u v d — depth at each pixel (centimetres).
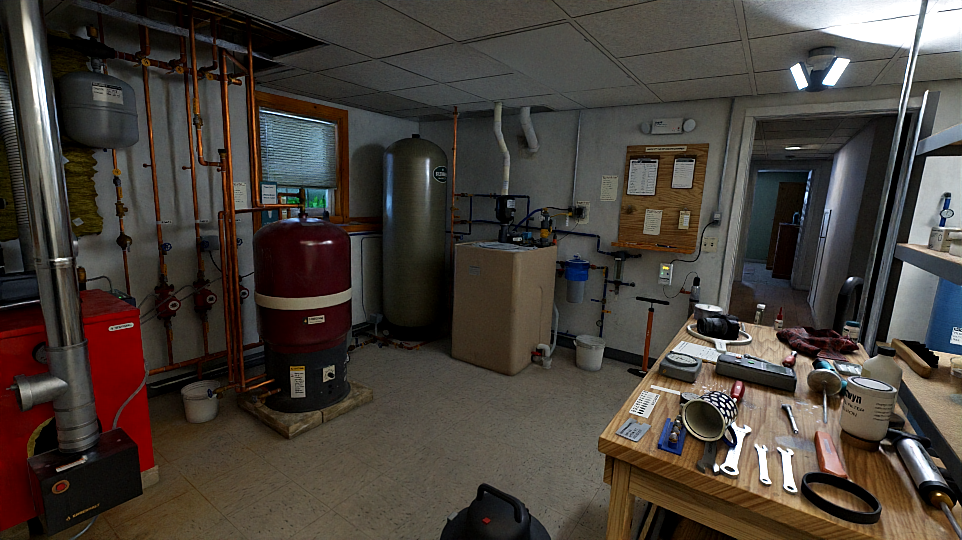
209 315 300.3
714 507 83.9
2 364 152.2
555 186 388.2
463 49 224.3
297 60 256.4
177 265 279.9
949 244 127.8
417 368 339.6
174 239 276.5
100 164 241.6
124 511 181.8
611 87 287.4
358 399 275.3
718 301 321.7
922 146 141.8
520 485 208.2
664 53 217.7
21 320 163.0
